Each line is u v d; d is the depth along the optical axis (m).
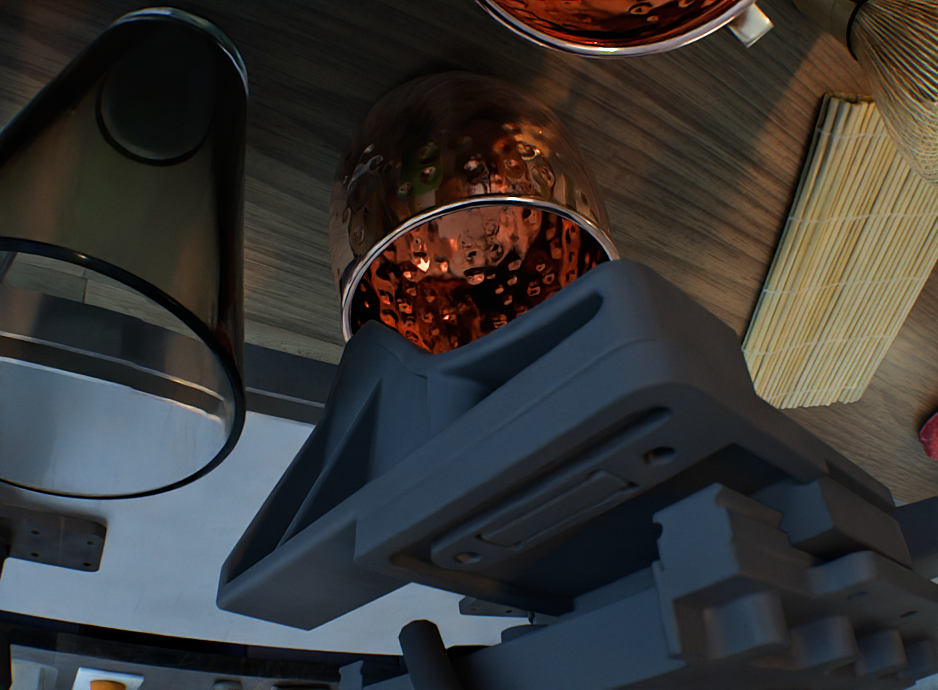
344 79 0.241
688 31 0.141
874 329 0.391
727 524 0.063
